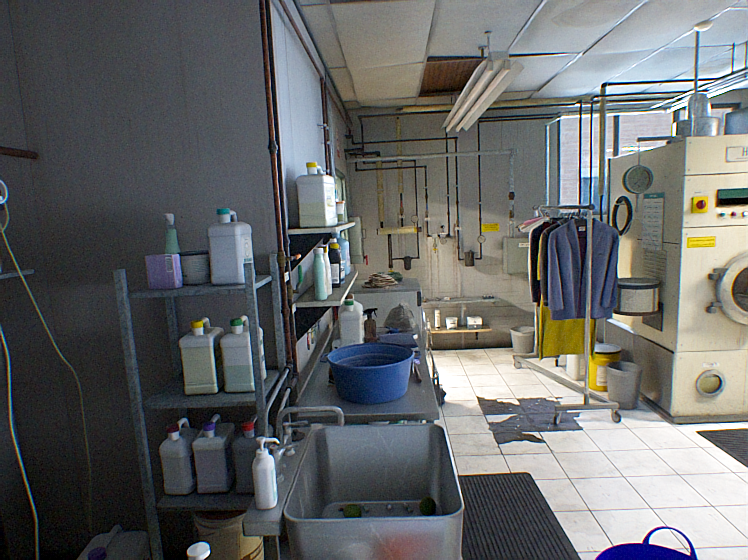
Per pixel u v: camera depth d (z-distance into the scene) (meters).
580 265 3.694
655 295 3.659
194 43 2.047
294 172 2.450
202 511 2.017
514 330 5.777
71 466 2.374
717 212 3.416
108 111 2.104
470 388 4.612
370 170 5.453
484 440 3.568
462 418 3.962
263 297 2.205
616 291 3.700
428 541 1.316
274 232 2.158
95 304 2.241
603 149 4.509
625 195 4.292
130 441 2.341
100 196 2.163
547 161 5.406
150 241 2.186
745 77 3.725
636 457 3.210
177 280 1.882
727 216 3.417
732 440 3.335
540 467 3.157
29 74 2.093
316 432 1.873
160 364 2.274
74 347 2.278
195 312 2.228
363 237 5.735
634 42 3.522
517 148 5.512
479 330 5.647
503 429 3.741
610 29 3.316
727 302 3.458
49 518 2.425
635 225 4.139
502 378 4.835
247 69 2.055
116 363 2.282
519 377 4.836
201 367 1.942
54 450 2.365
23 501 2.371
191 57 2.057
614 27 3.275
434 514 1.822
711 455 3.179
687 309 3.530
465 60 3.881
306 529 1.322
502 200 5.608
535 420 3.866
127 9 2.036
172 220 2.074
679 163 3.439
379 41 3.251
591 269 3.698
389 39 3.227
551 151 5.502
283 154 2.211
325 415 1.954
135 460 2.355
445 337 5.882
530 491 2.887
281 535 2.386
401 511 1.852
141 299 2.229
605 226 3.622
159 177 2.140
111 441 2.345
